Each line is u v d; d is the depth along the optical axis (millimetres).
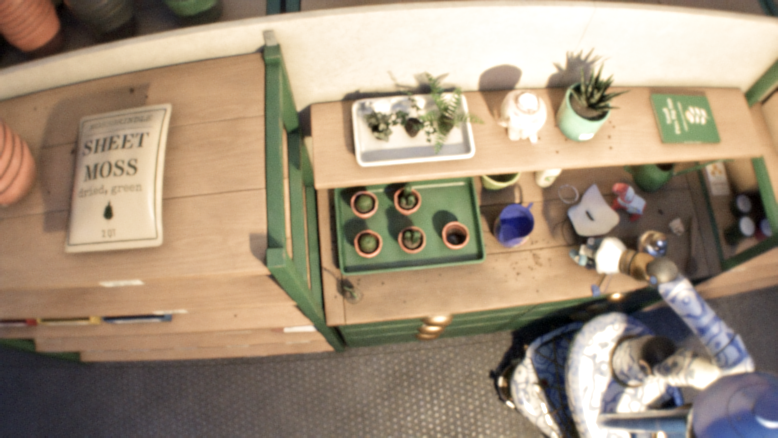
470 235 1533
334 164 1181
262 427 2183
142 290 1163
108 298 1155
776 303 2350
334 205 1560
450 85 1219
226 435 2167
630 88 1257
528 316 1856
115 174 876
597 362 1483
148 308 1150
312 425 2190
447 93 1240
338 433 2181
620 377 1440
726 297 2364
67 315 1143
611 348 1494
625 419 1235
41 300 1148
